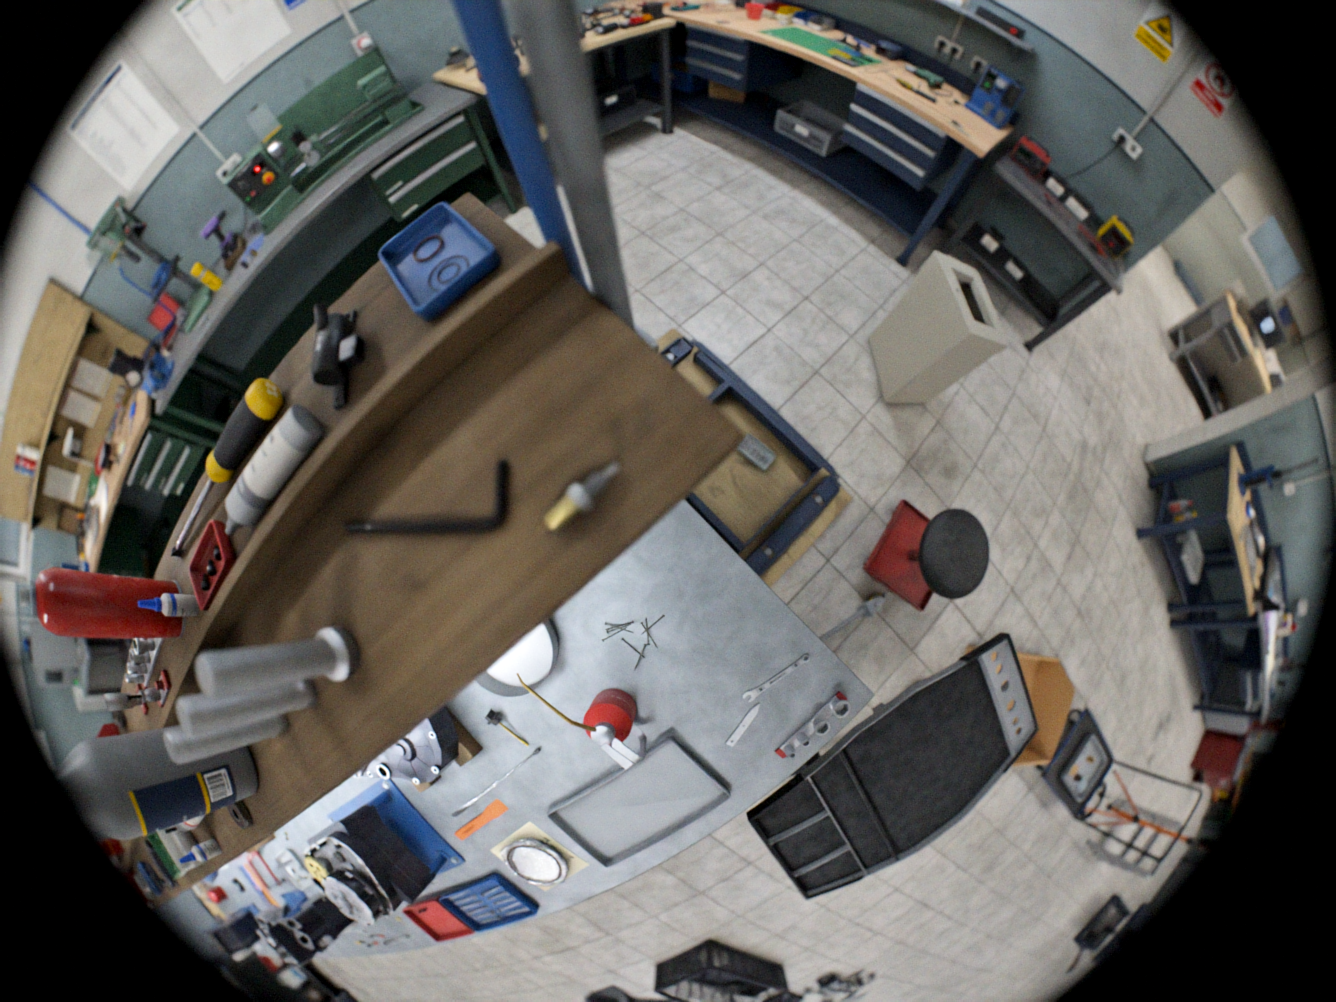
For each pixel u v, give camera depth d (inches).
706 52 61.50
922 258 73.51
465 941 35.47
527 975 32.35
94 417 30.05
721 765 21.32
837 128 72.11
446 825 19.86
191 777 3.49
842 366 66.69
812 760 36.06
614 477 8.54
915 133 46.75
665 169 83.30
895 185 70.65
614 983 32.30
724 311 70.65
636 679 23.36
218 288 41.54
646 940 37.66
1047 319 58.98
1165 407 59.59
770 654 23.36
